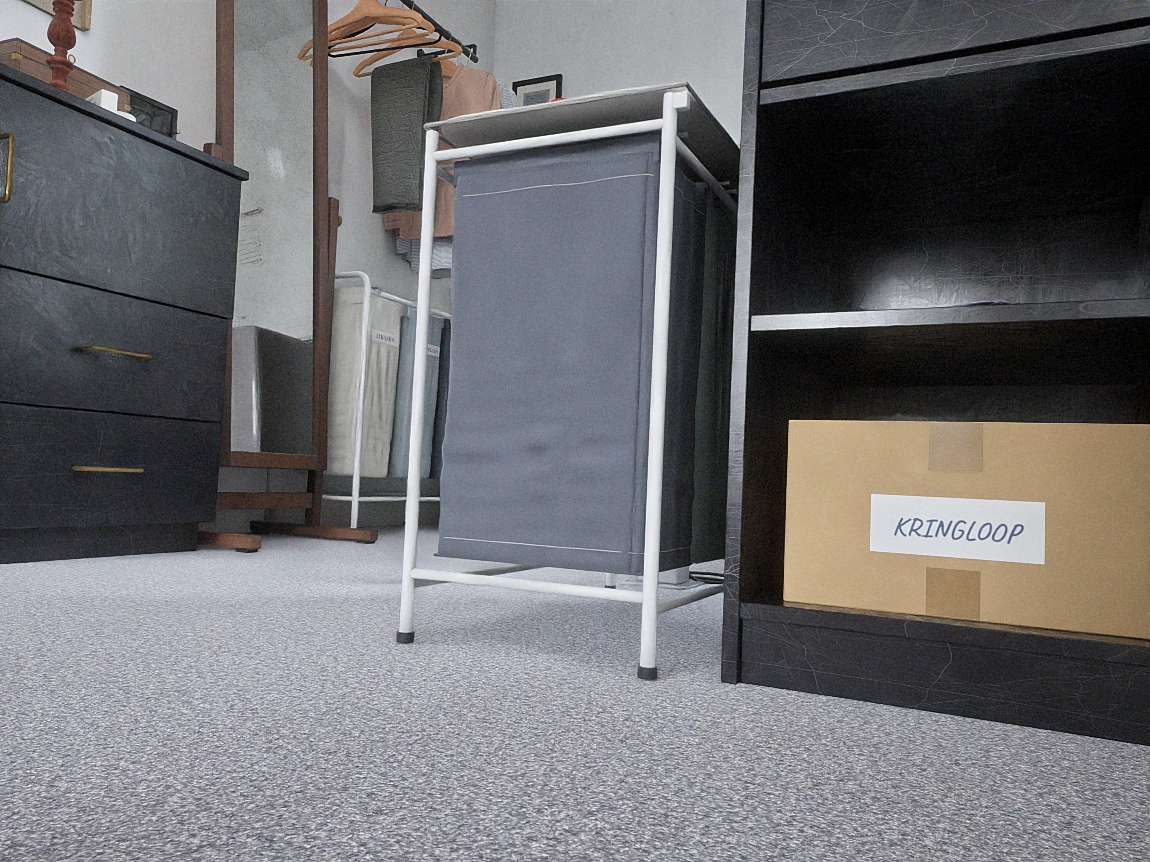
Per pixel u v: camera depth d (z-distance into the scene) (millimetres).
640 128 994
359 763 641
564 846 513
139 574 1638
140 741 673
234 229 2135
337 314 2736
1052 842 560
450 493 1096
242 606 1319
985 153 1097
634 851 511
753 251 977
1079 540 857
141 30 2395
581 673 965
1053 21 859
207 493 2075
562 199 1059
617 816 562
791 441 981
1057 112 976
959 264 1387
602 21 3774
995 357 1079
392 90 2979
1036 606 868
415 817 546
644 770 653
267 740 686
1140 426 842
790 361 1158
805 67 960
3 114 1653
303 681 876
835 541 954
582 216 1048
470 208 1117
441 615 1312
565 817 556
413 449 1097
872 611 925
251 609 1295
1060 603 860
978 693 856
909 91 937
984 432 898
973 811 606
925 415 1393
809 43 960
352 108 3154
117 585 1486
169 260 1972
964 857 529
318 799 569
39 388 1717
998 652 851
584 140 1132
